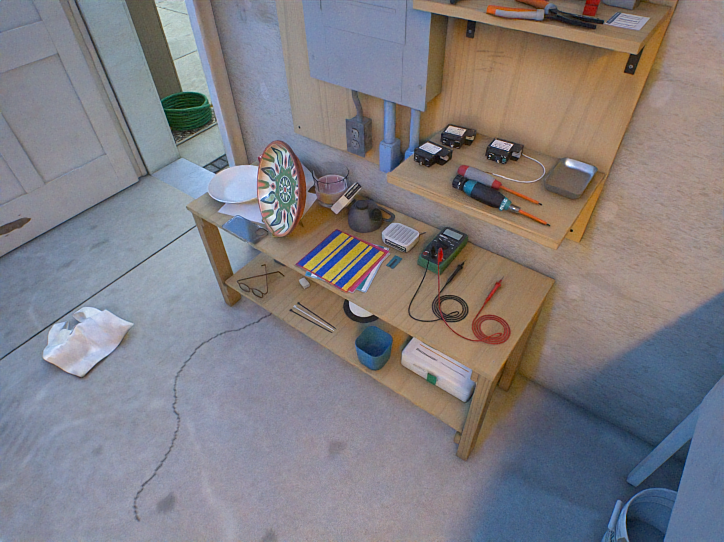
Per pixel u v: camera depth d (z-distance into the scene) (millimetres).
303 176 1364
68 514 1458
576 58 974
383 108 1373
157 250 2309
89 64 2278
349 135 1453
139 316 2017
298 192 1341
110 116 2427
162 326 1975
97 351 1888
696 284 1128
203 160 2870
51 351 1799
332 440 1606
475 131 1186
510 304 1295
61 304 2078
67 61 2157
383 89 1207
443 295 1325
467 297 1317
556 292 1415
